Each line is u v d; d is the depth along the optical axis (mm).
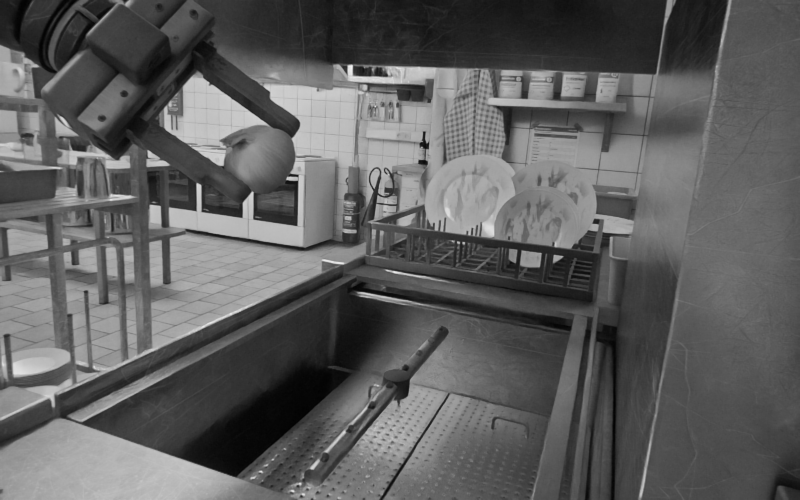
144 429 694
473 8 957
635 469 404
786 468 331
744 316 325
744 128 308
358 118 5216
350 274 1155
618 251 1183
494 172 1469
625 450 501
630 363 585
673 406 348
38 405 544
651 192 642
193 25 362
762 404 330
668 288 370
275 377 973
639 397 450
